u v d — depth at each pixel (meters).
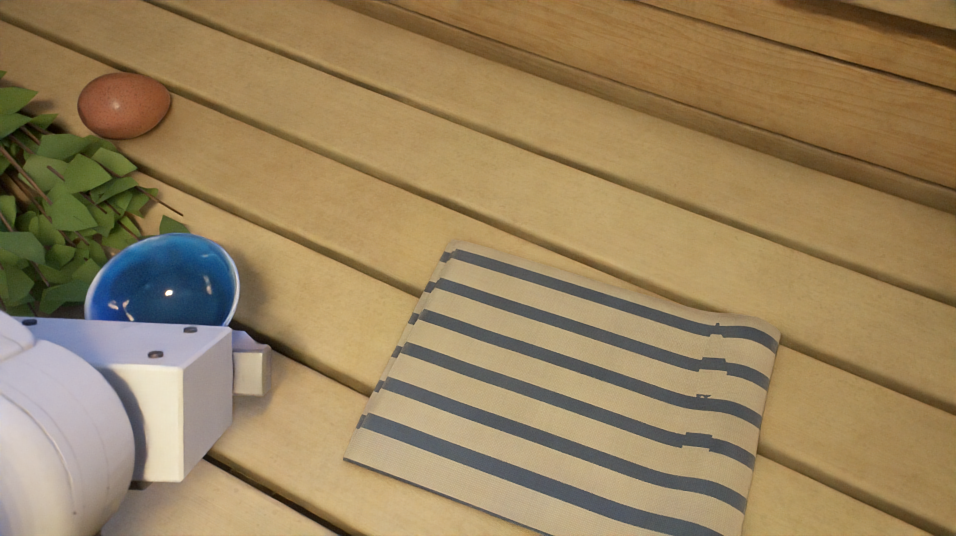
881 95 0.727
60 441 0.286
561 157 0.814
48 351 0.316
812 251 0.745
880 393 0.655
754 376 0.647
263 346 0.430
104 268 0.475
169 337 0.393
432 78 0.876
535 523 0.594
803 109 0.771
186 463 0.365
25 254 0.646
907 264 0.726
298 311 0.706
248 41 0.929
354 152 0.815
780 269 0.725
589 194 0.779
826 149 0.795
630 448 0.625
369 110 0.849
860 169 0.788
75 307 0.712
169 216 0.769
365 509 0.605
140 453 0.360
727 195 0.775
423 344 0.679
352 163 0.817
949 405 0.655
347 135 0.828
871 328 0.689
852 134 0.766
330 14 0.939
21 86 0.872
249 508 0.607
